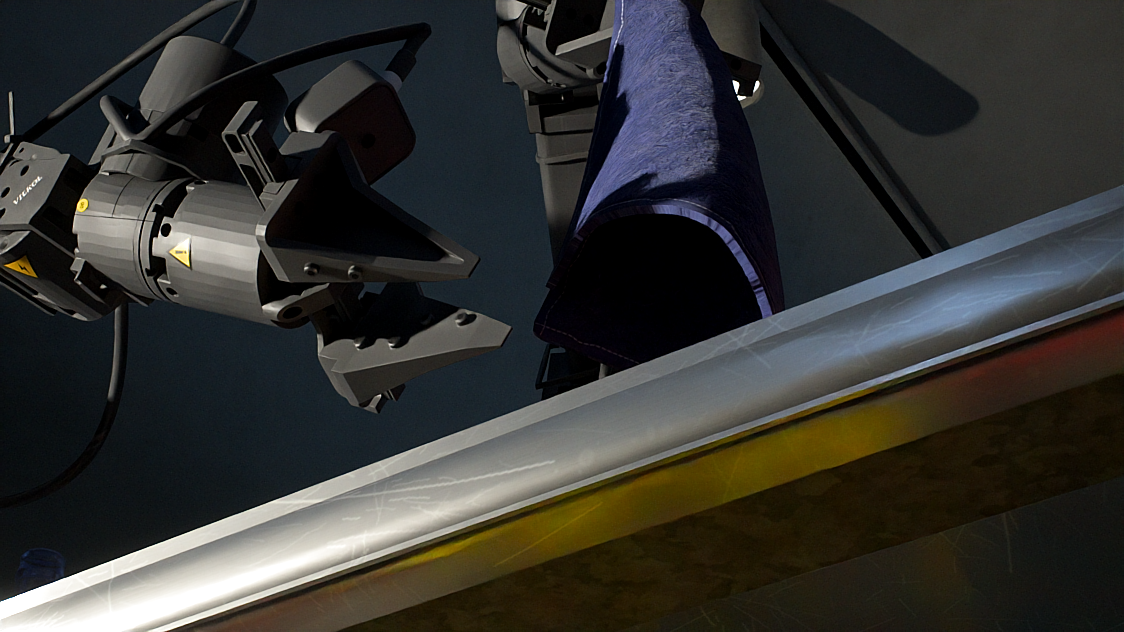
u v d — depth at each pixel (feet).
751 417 1.852
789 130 8.246
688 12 3.092
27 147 3.139
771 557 2.074
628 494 1.926
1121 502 2.158
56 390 9.720
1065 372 1.766
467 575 2.046
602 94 3.114
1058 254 1.747
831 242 8.797
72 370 9.591
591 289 2.959
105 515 10.592
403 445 10.055
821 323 1.863
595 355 2.914
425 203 8.624
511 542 1.995
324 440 10.028
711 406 1.877
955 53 7.895
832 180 8.481
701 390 1.896
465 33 7.838
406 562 2.031
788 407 1.836
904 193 8.541
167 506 10.517
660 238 2.974
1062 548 2.232
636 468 1.902
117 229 2.836
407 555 2.026
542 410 2.016
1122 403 1.856
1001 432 1.895
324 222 2.670
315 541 2.084
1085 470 1.943
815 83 7.957
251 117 2.581
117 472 10.272
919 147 8.317
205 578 2.150
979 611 2.342
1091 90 8.047
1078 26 7.775
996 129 8.228
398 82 2.999
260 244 2.583
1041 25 7.773
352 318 2.818
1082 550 2.235
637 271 2.959
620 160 2.848
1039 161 8.376
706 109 2.846
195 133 2.919
